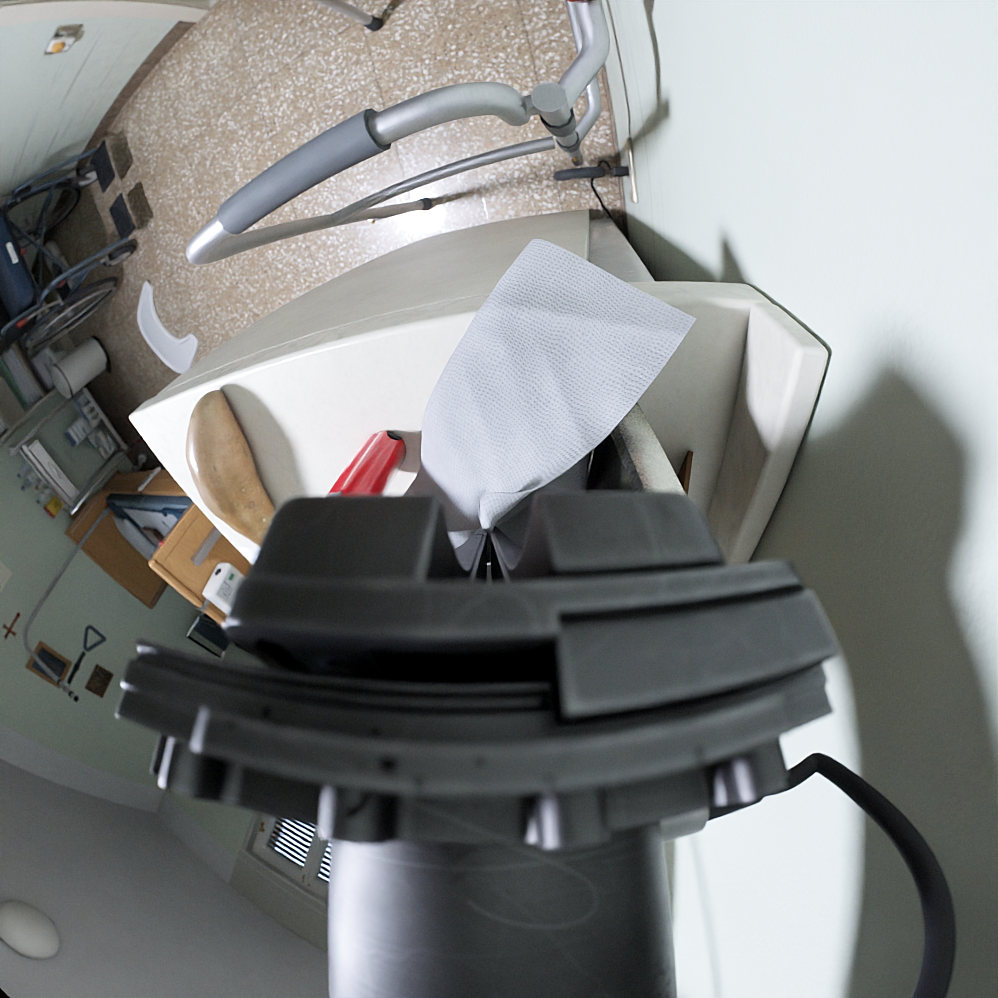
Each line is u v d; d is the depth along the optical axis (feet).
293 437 0.806
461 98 0.465
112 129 1.574
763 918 0.191
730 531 0.554
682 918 0.399
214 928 2.550
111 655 5.960
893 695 0.170
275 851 5.535
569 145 1.096
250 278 3.359
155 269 3.262
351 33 1.417
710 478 0.646
